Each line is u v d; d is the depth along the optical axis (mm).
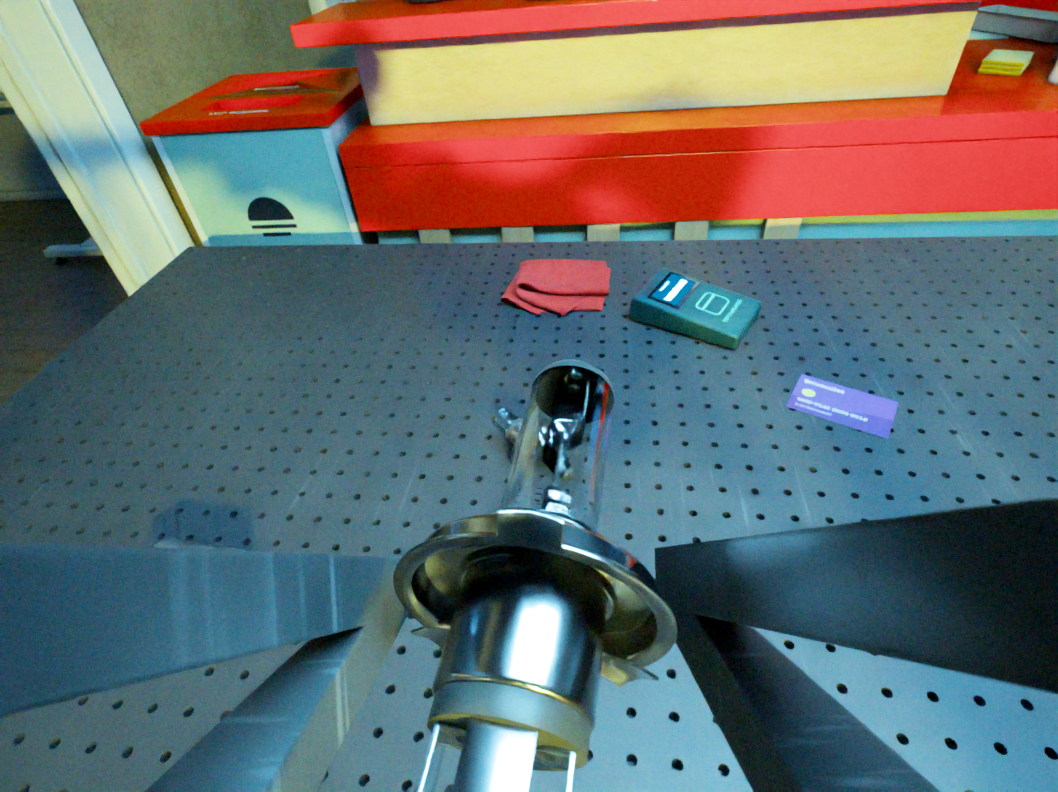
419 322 682
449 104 1029
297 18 1699
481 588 80
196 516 483
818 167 950
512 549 81
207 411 586
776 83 965
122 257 1187
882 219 1021
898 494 449
